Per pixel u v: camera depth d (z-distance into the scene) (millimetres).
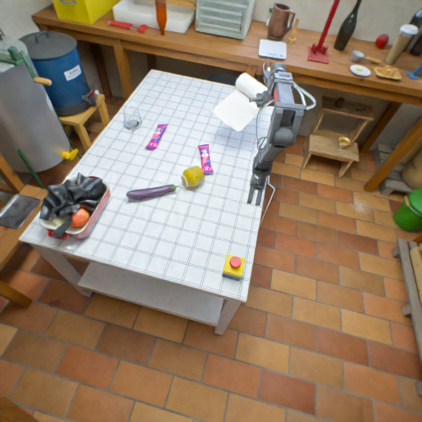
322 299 1664
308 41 1790
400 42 1565
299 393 1368
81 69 1761
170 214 1096
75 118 1864
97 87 2608
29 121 1395
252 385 1373
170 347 1449
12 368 1343
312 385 1392
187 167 1258
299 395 1363
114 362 1389
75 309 1527
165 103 1545
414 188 2092
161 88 1633
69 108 1818
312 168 2349
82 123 1872
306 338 1524
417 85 1540
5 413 1098
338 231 1975
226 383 1370
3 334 1427
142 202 1121
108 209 1088
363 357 1487
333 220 2031
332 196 2173
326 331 1554
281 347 1488
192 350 1448
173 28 1711
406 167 2137
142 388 1333
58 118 1697
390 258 1871
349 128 2426
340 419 1316
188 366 1402
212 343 1474
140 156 1279
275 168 2316
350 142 2062
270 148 920
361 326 1585
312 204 2109
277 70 990
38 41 1594
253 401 1334
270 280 1715
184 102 1565
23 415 1180
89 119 2523
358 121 2170
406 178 2118
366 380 1423
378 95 1625
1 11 1539
